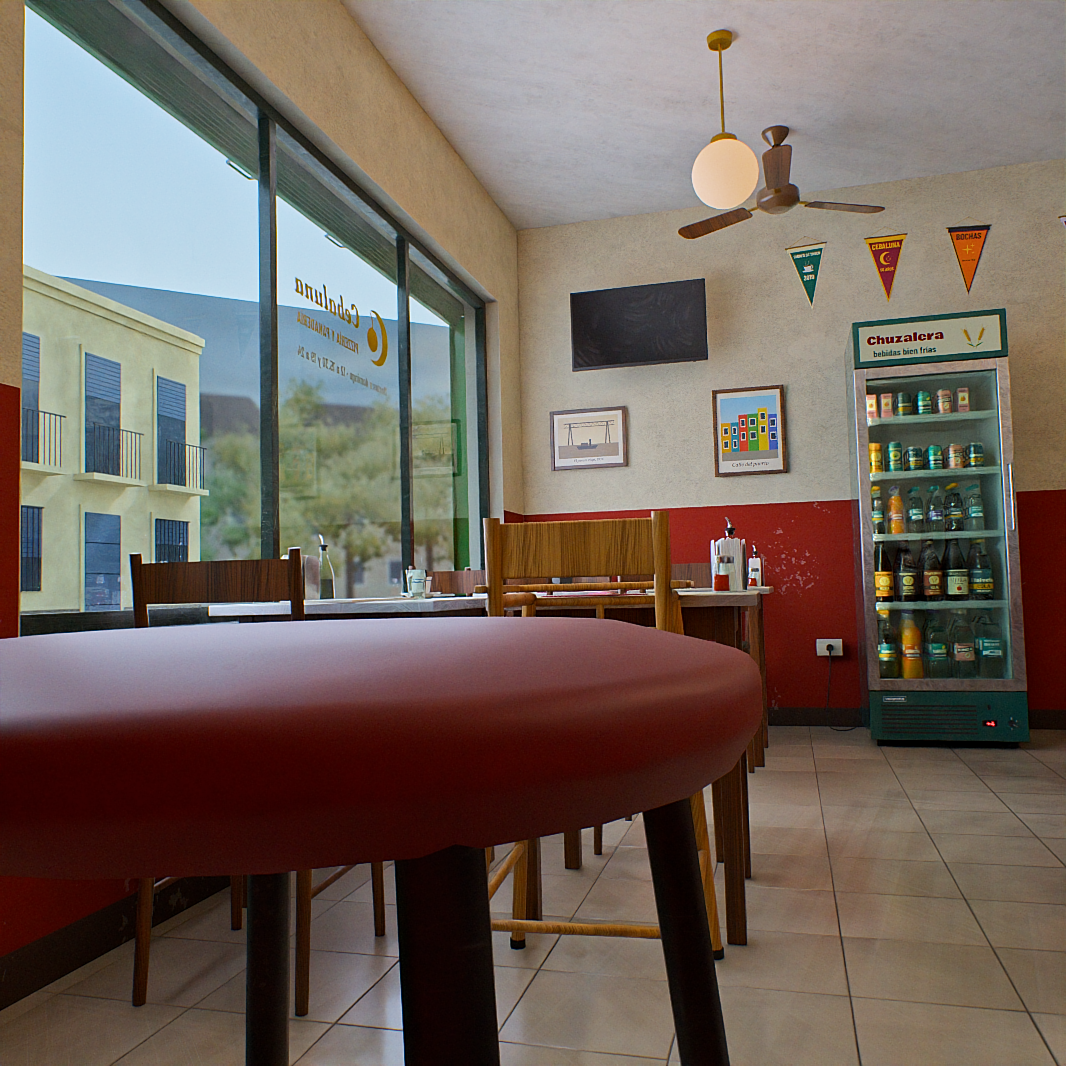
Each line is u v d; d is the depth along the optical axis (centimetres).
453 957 19.7
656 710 22.8
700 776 24.9
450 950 19.8
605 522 160.7
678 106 409.4
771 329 504.3
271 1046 47.0
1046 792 326.4
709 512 508.1
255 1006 46.8
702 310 488.8
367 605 216.5
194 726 18.7
